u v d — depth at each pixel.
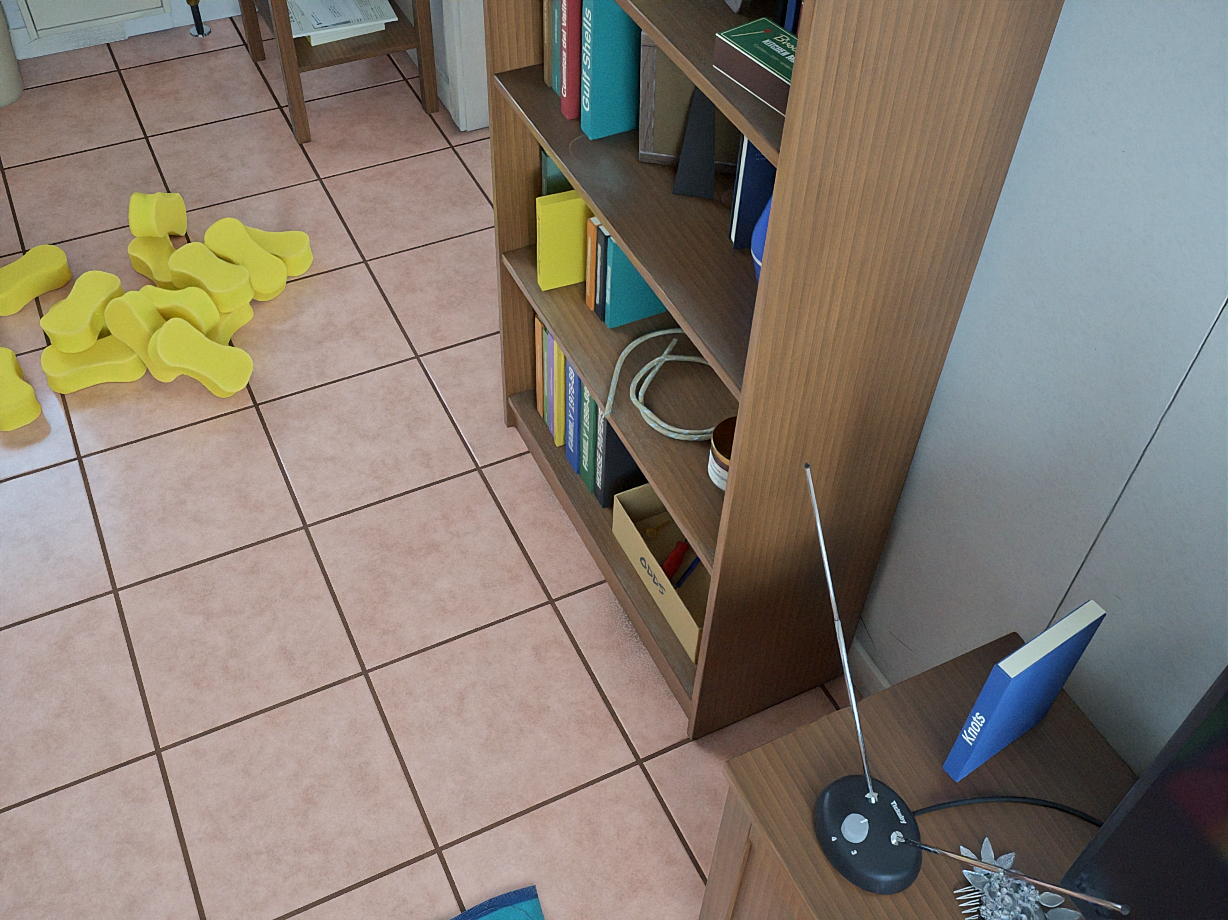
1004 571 1.548
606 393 1.843
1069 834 1.265
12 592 2.094
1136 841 1.035
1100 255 1.223
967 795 1.290
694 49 1.254
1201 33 1.035
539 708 1.975
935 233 1.292
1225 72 1.026
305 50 2.933
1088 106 1.176
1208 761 0.922
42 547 2.160
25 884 1.756
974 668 1.396
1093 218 1.216
